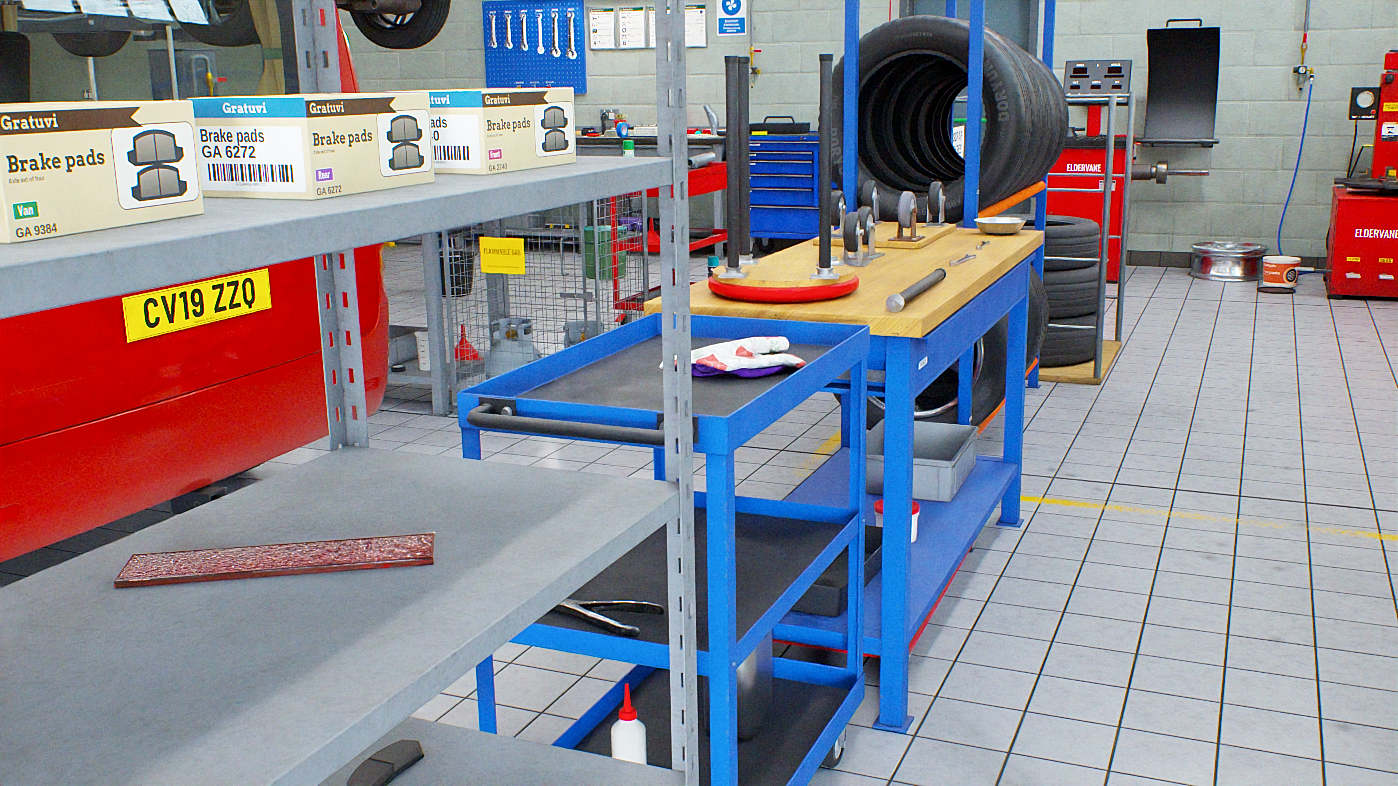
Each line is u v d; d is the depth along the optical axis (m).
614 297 7.139
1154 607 3.438
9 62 4.215
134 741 0.971
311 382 3.930
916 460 3.672
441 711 2.937
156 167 0.881
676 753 1.656
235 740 0.970
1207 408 5.422
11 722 1.003
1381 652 3.156
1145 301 7.893
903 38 4.337
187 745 0.964
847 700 2.566
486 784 1.633
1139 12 8.924
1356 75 8.509
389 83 11.350
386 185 1.108
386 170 1.107
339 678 1.068
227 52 11.940
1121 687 3.002
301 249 0.898
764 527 2.600
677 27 1.422
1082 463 4.694
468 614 1.191
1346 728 2.799
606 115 10.562
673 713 1.644
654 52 10.344
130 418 3.292
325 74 1.633
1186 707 2.901
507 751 1.712
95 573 1.304
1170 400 5.555
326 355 1.696
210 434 3.556
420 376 5.493
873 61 4.397
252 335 3.665
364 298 4.155
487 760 1.691
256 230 0.856
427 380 5.481
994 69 4.242
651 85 10.416
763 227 9.811
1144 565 3.729
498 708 2.947
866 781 2.620
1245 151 8.862
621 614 2.193
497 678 3.093
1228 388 5.746
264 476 4.693
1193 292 8.176
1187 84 8.785
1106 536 3.962
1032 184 5.449
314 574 1.292
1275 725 2.816
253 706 1.022
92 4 7.974
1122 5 8.955
